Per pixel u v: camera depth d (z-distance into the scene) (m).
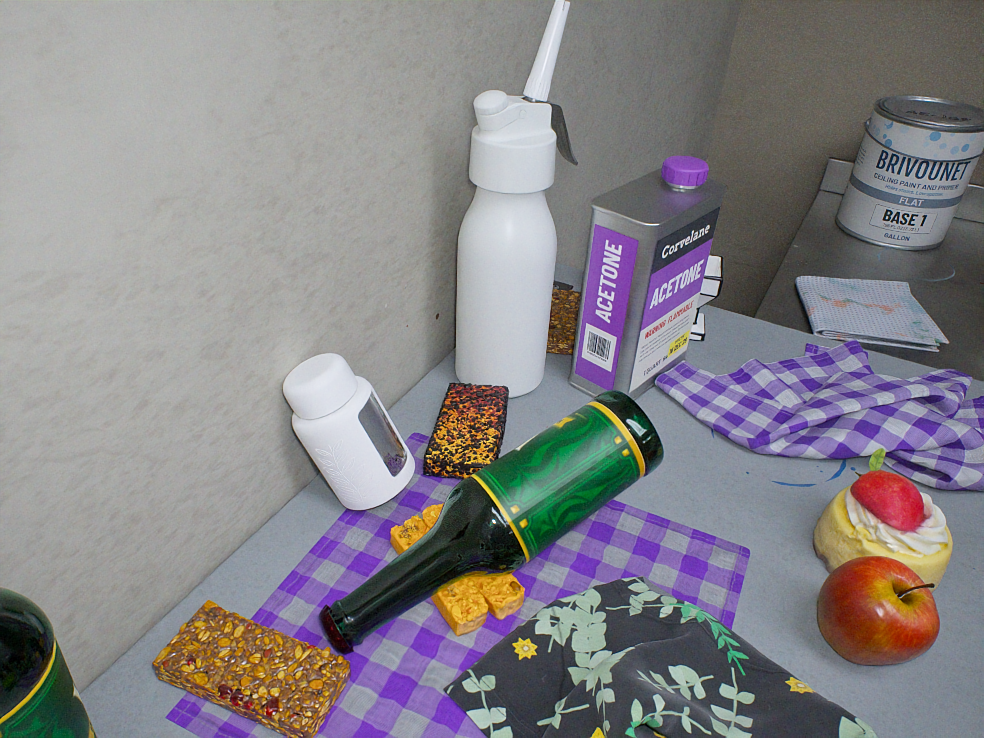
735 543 0.525
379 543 0.510
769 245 1.525
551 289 0.611
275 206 0.441
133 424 0.397
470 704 0.414
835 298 1.042
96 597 0.413
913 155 1.129
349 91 0.468
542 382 0.670
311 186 0.464
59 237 0.328
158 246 0.375
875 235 1.211
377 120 0.502
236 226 0.418
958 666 0.454
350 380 0.492
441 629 0.457
